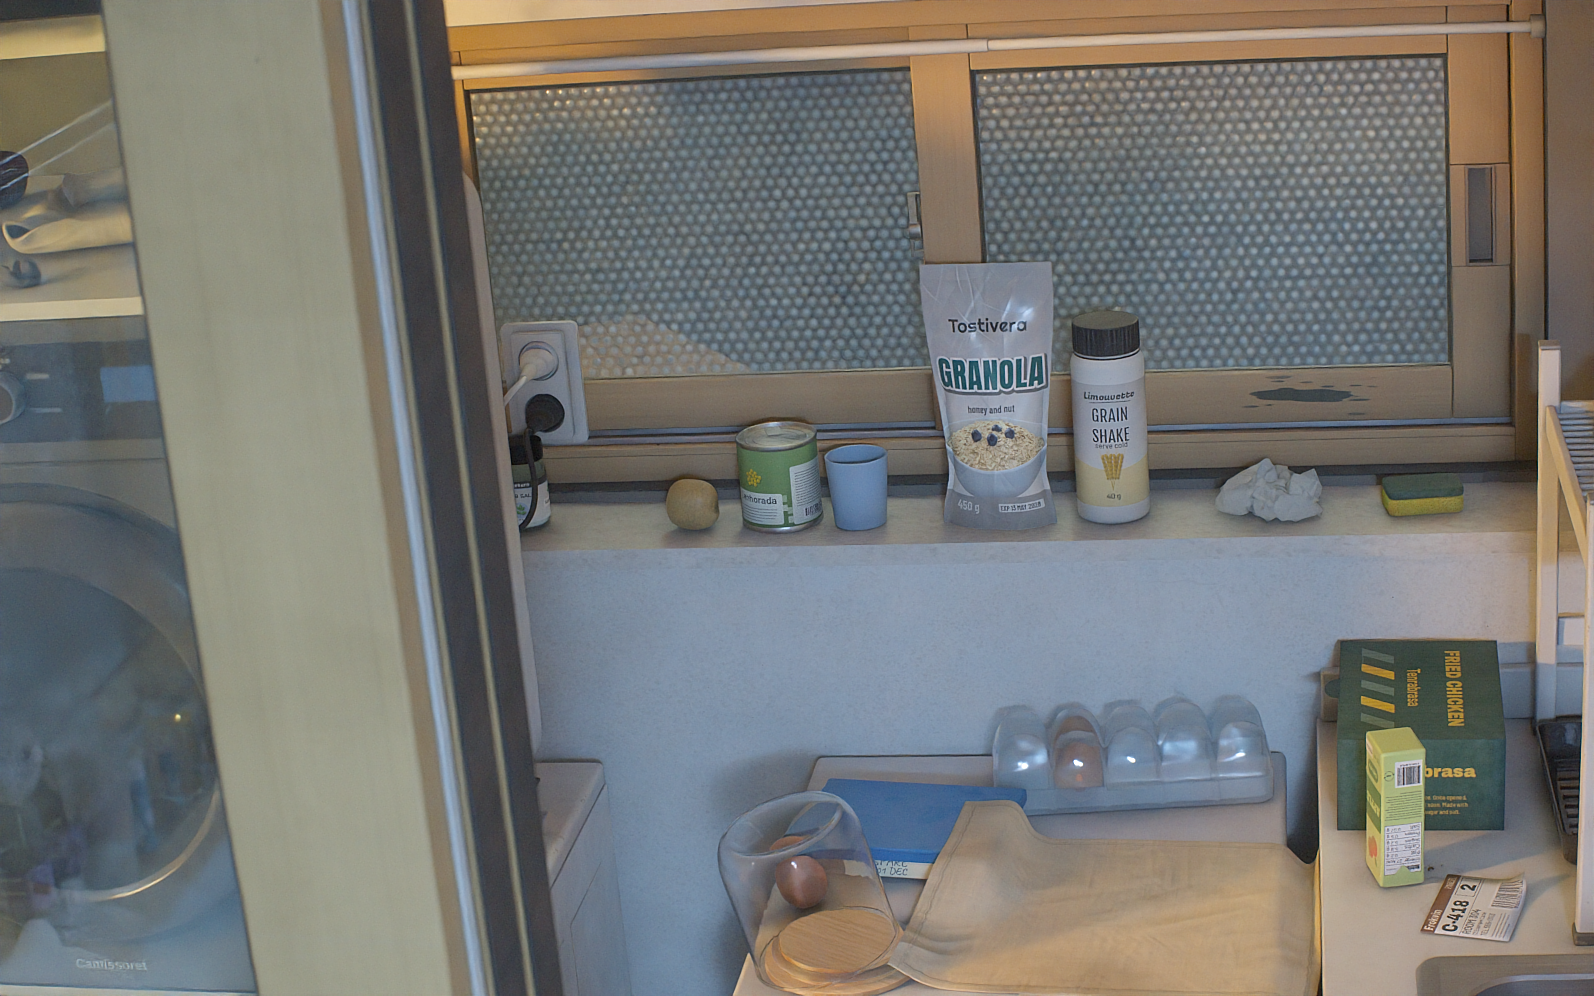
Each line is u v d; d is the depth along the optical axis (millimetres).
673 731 2650
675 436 2752
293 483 810
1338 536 2466
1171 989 2139
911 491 2658
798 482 2577
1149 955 2193
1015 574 2541
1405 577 2481
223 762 846
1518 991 2058
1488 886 2196
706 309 5936
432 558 863
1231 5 2481
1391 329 5710
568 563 2595
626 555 2583
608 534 2624
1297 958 2189
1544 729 2404
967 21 2525
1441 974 2070
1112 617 2540
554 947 988
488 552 919
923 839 2347
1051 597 2543
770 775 2650
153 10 767
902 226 5805
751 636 2604
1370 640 2507
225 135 777
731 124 5789
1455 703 2333
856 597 2573
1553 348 2333
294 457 807
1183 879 2310
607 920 2617
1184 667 2545
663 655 2625
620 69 2573
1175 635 2536
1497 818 2286
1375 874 2221
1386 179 2546
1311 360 2617
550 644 2640
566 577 2613
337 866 852
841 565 2552
